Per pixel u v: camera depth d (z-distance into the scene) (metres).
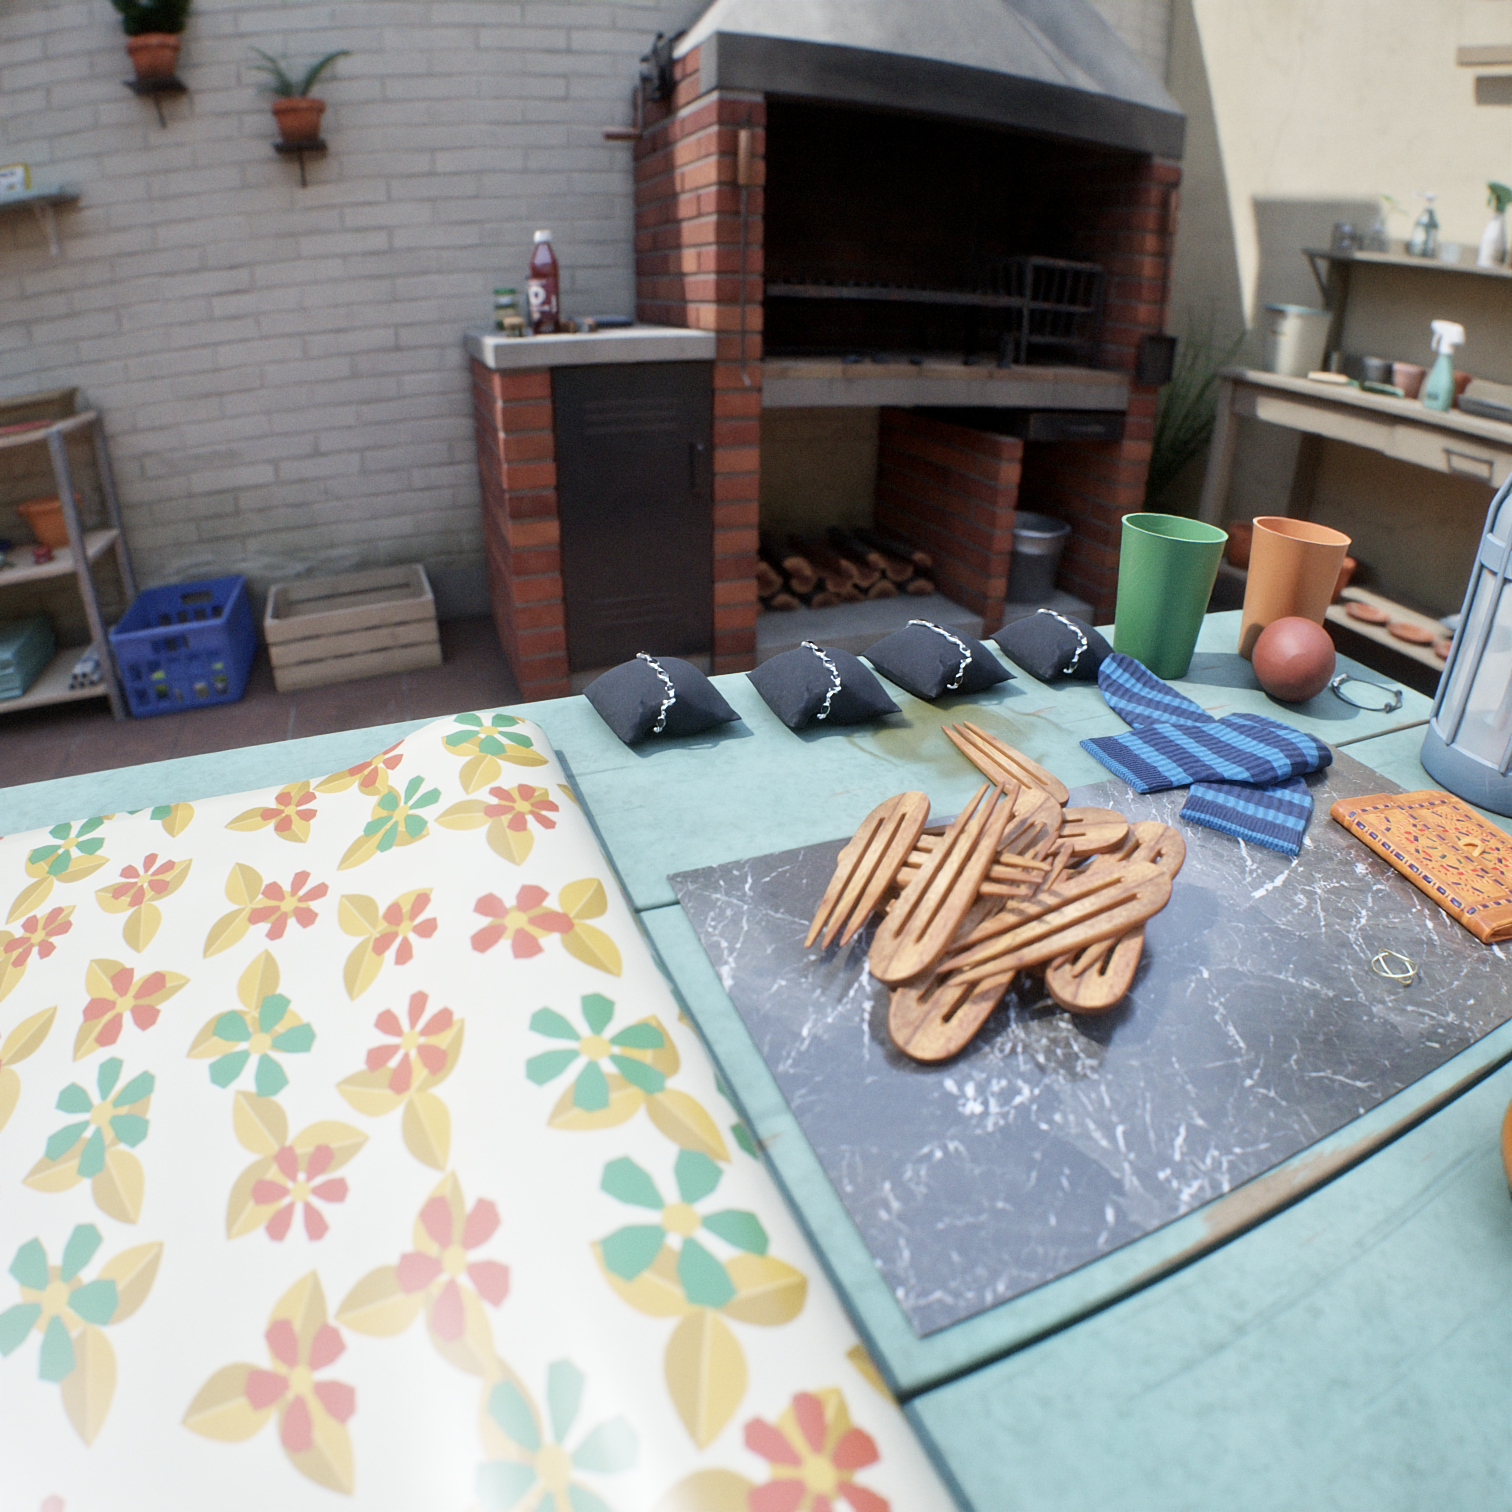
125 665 2.150
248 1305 0.222
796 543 2.978
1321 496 2.725
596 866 0.405
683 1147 0.264
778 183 2.534
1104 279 2.479
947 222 2.763
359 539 2.657
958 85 1.955
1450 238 2.076
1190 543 0.583
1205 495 2.623
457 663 2.553
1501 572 0.443
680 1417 0.187
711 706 0.540
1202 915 0.395
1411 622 2.249
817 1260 0.244
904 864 0.399
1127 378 2.505
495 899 0.367
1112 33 2.116
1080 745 0.545
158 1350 0.205
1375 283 2.346
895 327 2.873
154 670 2.458
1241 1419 0.200
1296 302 2.634
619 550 2.215
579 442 2.062
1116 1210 0.262
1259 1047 0.321
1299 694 0.585
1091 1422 0.205
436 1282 0.231
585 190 2.434
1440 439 1.865
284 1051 0.311
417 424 2.572
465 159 2.278
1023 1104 0.303
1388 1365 0.207
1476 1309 0.217
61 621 2.400
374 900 0.384
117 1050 0.303
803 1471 0.176
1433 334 2.214
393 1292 0.230
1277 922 0.389
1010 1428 0.205
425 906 0.371
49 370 2.098
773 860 0.433
